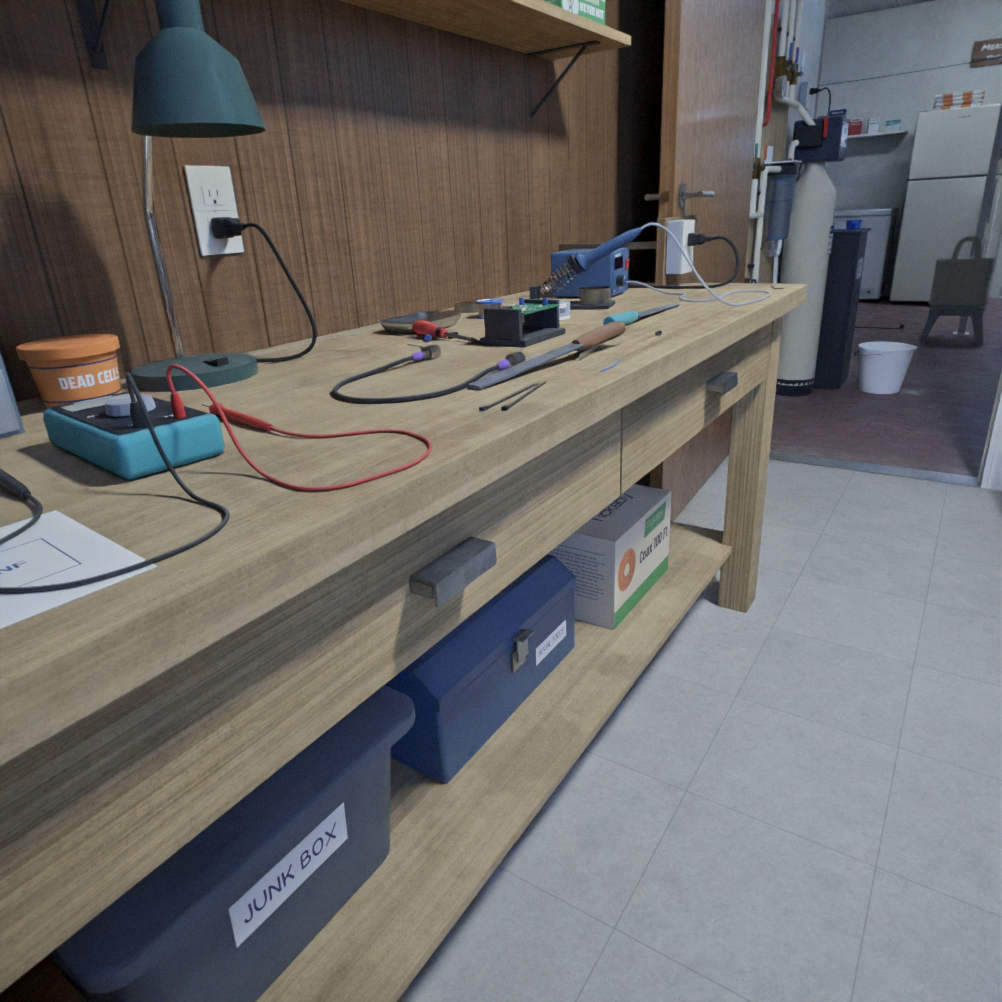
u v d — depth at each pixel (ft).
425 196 4.414
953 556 6.613
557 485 2.624
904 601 5.926
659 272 5.359
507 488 2.327
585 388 2.451
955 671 5.031
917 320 18.890
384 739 2.714
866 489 8.220
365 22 3.791
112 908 2.086
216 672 1.469
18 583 1.271
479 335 3.646
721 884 3.550
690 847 3.763
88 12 2.677
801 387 12.164
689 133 6.112
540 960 3.235
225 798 1.546
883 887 3.491
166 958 2.122
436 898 2.904
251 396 2.589
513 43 4.733
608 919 3.405
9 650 1.067
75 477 1.818
